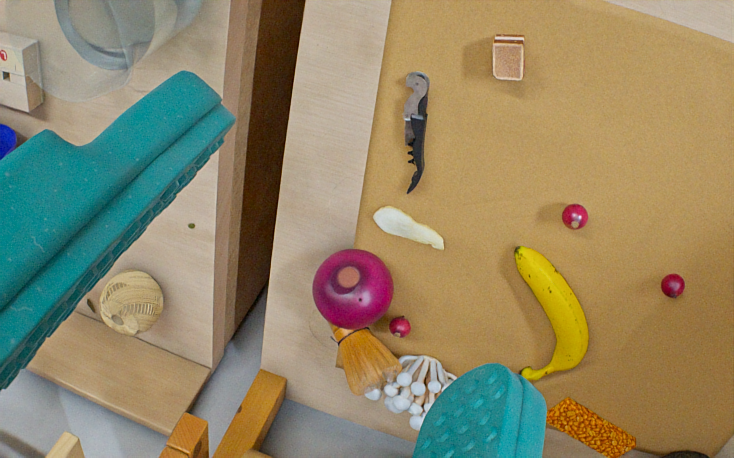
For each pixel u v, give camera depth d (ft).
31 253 0.171
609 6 1.485
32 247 0.172
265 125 2.481
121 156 0.216
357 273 1.995
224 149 2.134
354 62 1.779
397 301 2.246
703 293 1.871
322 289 2.006
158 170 0.226
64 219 0.184
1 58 2.000
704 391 2.094
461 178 1.896
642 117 1.623
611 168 1.735
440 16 1.631
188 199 2.253
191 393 2.663
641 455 2.373
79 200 0.192
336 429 2.766
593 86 1.618
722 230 1.730
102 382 2.598
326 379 2.607
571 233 1.893
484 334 2.222
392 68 1.757
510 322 2.158
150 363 2.739
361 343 2.124
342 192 2.047
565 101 1.666
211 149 0.269
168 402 2.599
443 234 2.029
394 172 1.949
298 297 2.375
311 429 2.741
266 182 2.750
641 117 1.624
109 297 2.391
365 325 2.030
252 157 2.455
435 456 0.308
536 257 1.915
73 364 2.633
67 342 2.718
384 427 2.690
